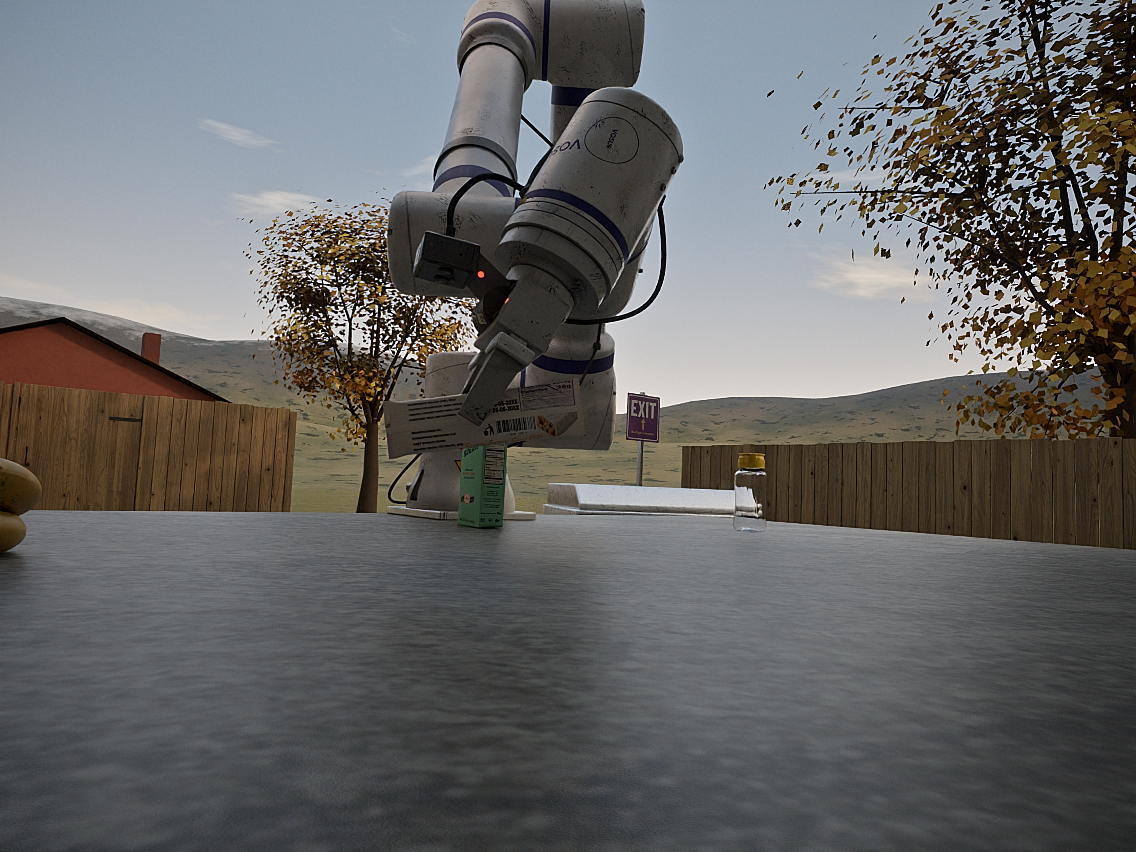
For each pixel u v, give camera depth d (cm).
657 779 16.6
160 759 16.7
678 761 17.8
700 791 16.1
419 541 77.5
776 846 13.7
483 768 16.8
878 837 14.3
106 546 60.5
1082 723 22.5
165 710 20.0
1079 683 27.6
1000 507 593.9
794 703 23.2
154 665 24.6
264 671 24.3
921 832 14.6
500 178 58.4
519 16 103.3
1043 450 573.9
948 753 19.2
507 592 44.0
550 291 55.1
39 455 756.9
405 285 70.0
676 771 17.2
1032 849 14.1
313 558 57.7
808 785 16.7
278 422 912.9
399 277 69.1
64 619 31.3
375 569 52.4
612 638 31.9
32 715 19.3
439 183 74.2
